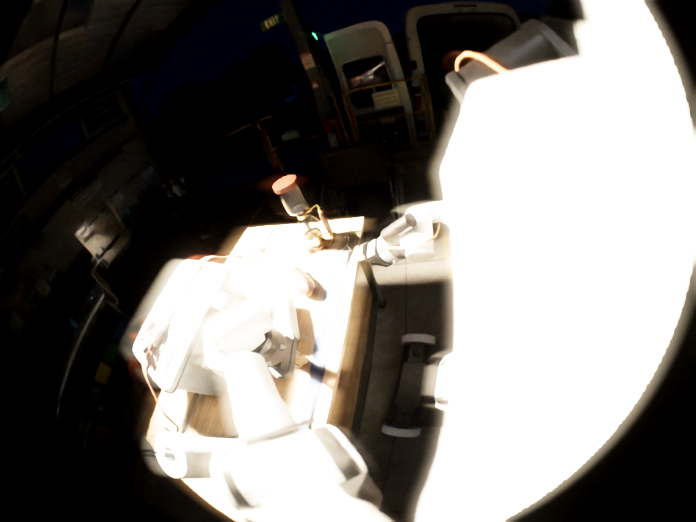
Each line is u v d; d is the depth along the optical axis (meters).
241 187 3.688
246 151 9.310
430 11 1.737
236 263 0.908
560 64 0.059
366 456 0.487
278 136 9.272
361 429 0.645
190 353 0.338
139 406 0.619
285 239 0.947
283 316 0.532
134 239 2.871
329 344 0.497
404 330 1.100
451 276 1.276
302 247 0.869
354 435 0.526
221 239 2.632
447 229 1.619
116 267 2.357
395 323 1.160
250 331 0.267
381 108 2.428
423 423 0.509
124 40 1.737
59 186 1.295
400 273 1.460
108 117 2.347
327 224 0.824
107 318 1.418
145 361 0.286
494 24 1.846
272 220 2.605
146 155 3.368
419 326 1.085
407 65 2.201
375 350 1.051
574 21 6.537
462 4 1.540
